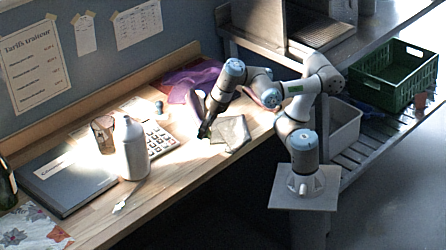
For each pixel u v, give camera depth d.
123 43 2.619
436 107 3.572
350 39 2.867
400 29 2.995
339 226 3.132
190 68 2.817
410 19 3.039
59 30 2.388
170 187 2.209
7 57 2.264
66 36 2.417
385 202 3.264
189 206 3.178
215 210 3.226
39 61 2.361
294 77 3.523
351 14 3.059
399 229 3.113
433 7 3.173
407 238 3.065
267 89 2.113
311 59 2.299
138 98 2.642
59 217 2.081
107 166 2.300
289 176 2.307
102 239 2.016
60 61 2.426
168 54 2.807
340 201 3.273
